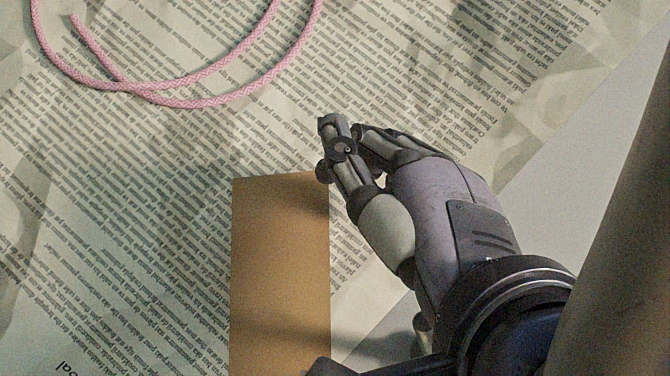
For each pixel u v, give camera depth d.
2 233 0.710
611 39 0.697
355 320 0.655
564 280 0.510
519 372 0.471
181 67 0.735
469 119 0.691
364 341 0.650
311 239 0.677
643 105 0.678
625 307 0.393
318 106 0.710
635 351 0.396
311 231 0.679
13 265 0.701
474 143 0.685
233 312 0.667
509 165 0.677
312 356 0.650
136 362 0.666
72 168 0.720
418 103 0.701
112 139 0.723
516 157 0.678
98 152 0.721
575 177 0.668
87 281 0.689
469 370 0.505
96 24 0.757
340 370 0.468
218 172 0.703
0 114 0.743
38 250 0.702
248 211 0.690
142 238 0.694
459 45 0.711
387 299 0.657
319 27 0.731
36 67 0.752
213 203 0.696
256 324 0.662
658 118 0.367
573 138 0.677
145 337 0.670
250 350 0.657
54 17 0.765
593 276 0.406
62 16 0.764
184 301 0.675
